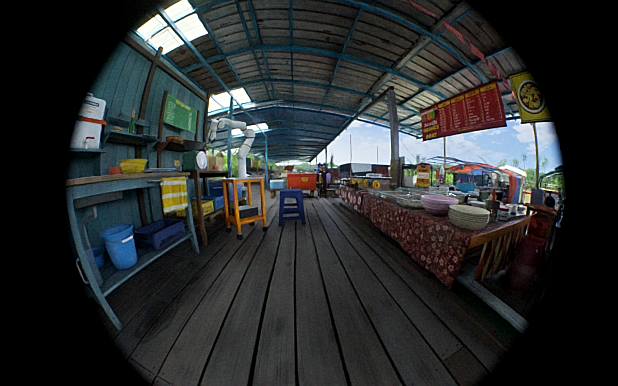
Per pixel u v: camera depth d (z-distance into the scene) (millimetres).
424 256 728
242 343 453
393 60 1822
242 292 789
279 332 544
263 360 390
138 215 961
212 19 937
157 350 246
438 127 2415
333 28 1384
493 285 526
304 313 668
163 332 352
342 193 2933
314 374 345
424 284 771
